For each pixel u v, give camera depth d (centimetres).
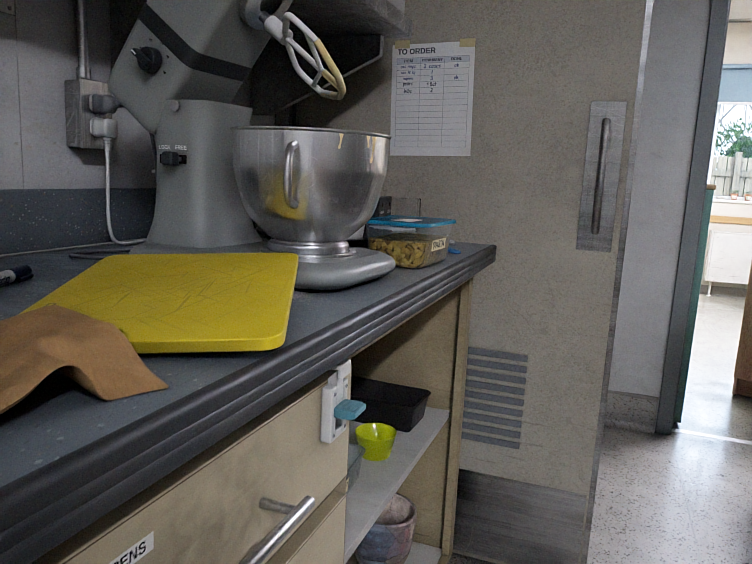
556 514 159.8
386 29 132.8
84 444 32.3
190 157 84.5
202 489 45.7
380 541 131.9
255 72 150.8
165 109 84.5
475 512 167.9
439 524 153.9
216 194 86.9
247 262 70.2
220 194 87.7
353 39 140.6
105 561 36.9
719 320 501.7
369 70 160.2
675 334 257.3
